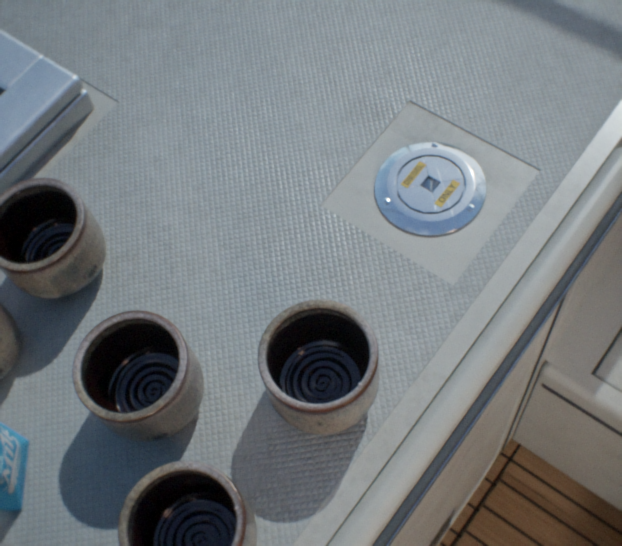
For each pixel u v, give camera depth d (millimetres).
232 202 710
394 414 618
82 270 650
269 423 623
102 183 732
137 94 772
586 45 748
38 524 606
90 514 606
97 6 826
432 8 783
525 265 660
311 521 590
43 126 730
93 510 607
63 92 729
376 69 758
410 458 603
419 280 662
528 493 1505
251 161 727
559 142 706
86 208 646
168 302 675
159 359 638
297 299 665
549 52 748
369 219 692
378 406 621
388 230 686
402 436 610
